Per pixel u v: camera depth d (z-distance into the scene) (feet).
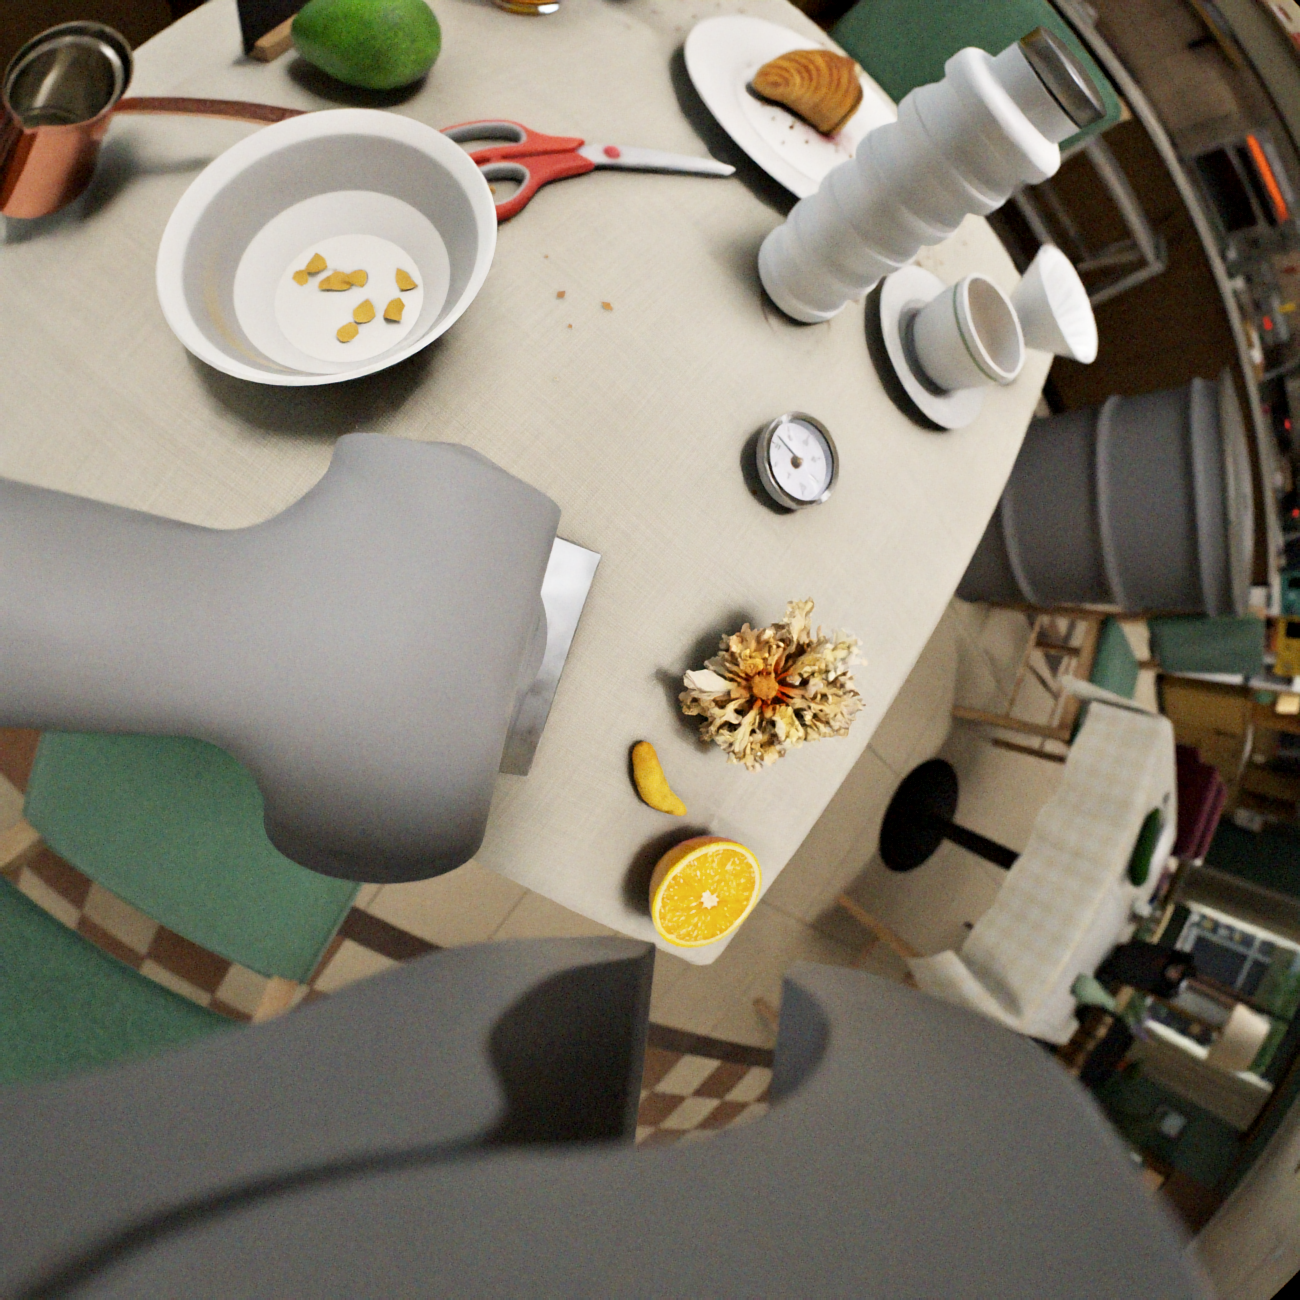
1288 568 4.063
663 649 0.892
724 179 0.820
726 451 0.892
